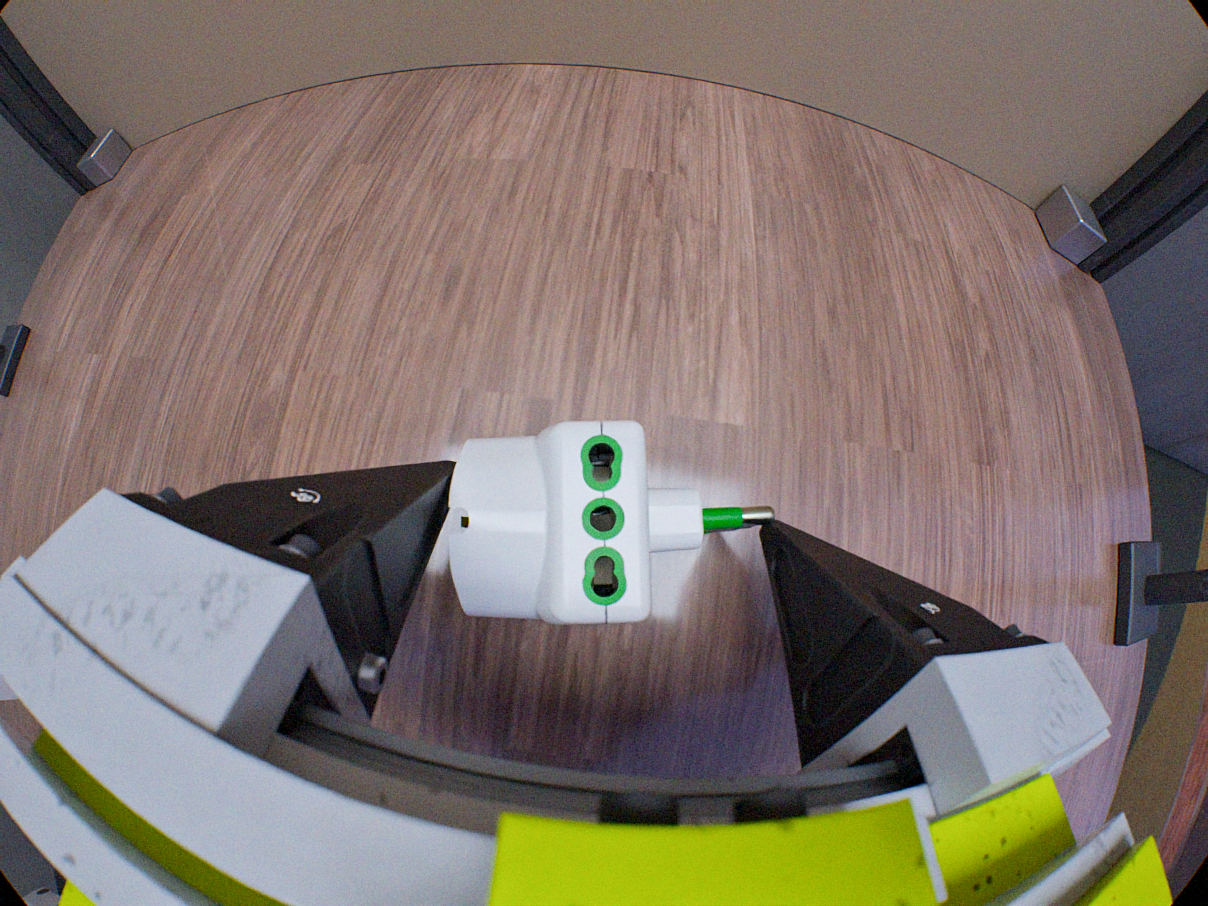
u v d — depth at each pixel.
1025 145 0.153
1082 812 0.091
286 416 0.139
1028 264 0.177
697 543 0.092
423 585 0.127
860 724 0.054
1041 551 0.133
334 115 0.186
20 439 0.129
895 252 0.167
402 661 0.120
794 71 0.175
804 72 0.173
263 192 0.170
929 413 0.147
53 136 0.115
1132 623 0.110
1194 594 0.077
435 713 0.117
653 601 0.128
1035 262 0.178
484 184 0.168
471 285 0.154
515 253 0.158
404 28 0.166
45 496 0.122
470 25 0.169
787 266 0.161
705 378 0.147
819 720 0.065
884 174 0.183
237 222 0.165
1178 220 0.092
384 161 0.173
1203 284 0.287
